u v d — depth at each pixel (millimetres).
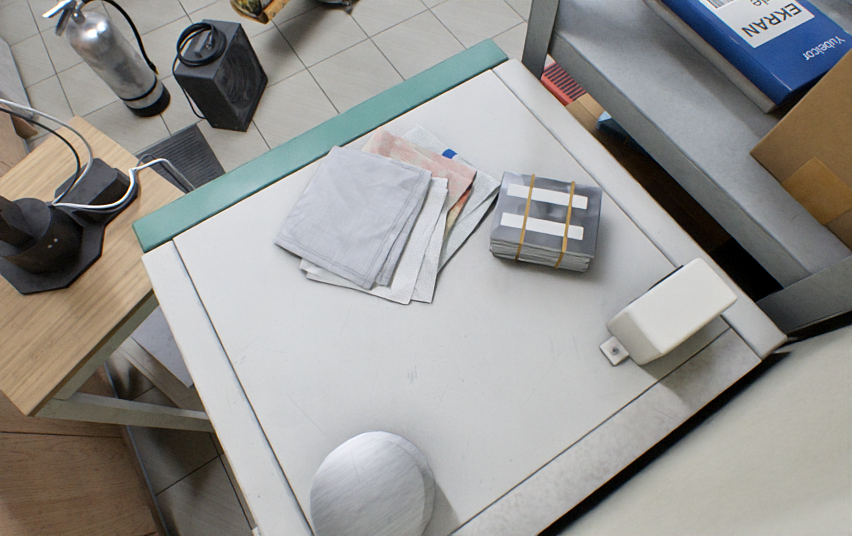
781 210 373
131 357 1426
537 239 378
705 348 373
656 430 351
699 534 209
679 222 544
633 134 441
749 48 396
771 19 408
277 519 335
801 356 358
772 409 294
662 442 389
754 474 228
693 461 300
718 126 406
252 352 383
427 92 486
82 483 1087
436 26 2113
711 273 344
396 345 382
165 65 2075
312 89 1994
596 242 376
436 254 400
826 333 371
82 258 868
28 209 827
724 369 366
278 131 1915
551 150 449
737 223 389
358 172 421
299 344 384
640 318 333
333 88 1992
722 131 404
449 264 407
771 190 380
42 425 1075
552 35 464
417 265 398
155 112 1948
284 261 413
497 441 351
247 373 376
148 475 1430
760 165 389
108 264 872
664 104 416
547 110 467
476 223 418
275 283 405
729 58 410
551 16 445
